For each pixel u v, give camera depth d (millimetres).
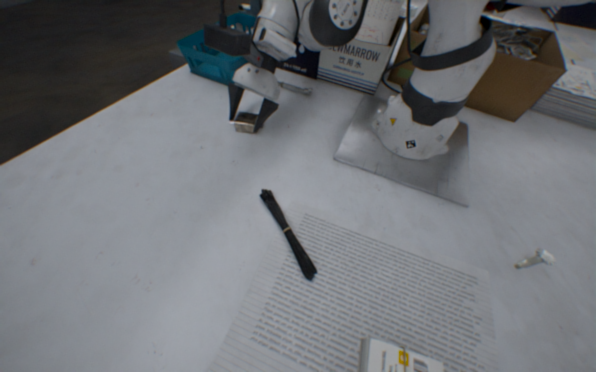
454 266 386
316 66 687
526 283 377
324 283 358
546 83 557
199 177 467
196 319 320
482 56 356
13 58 2333
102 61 2399
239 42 376
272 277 359
